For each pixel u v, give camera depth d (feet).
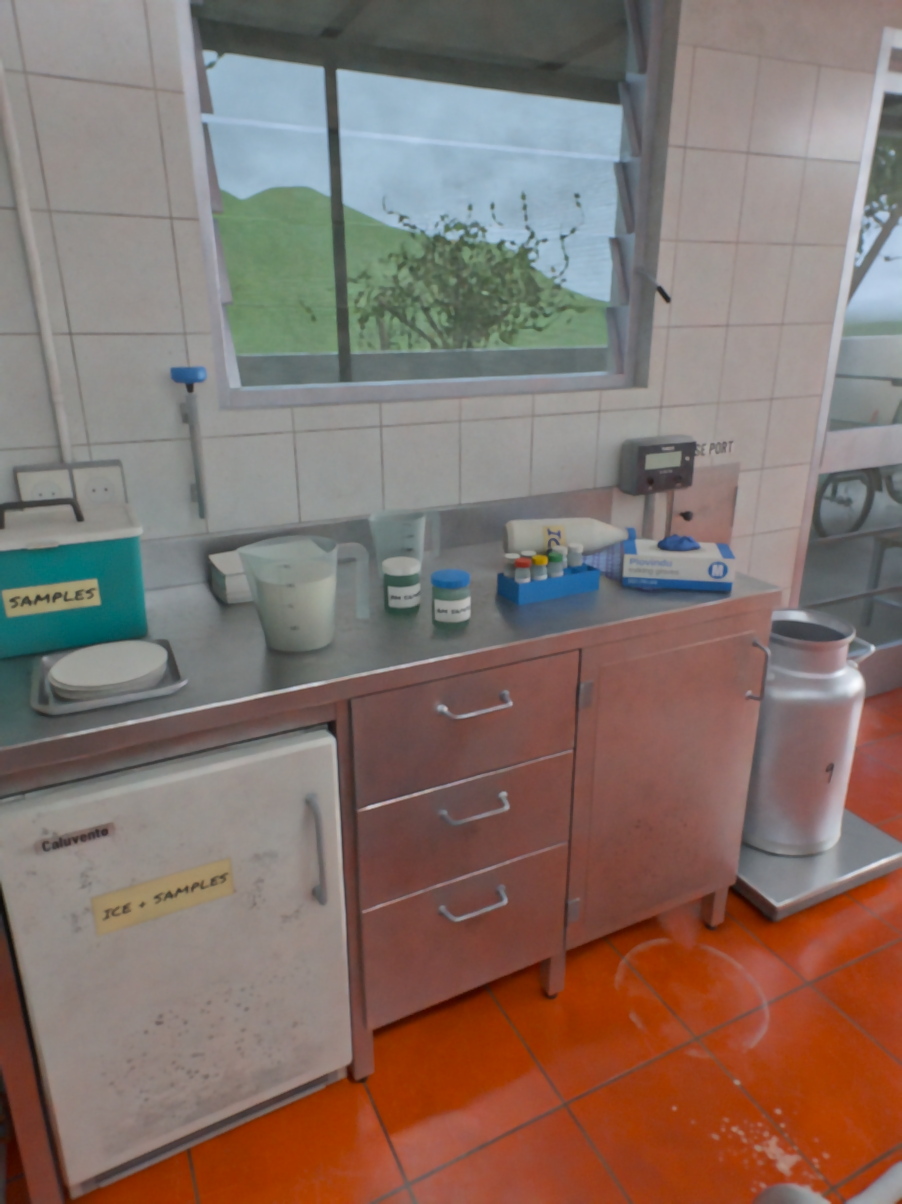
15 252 4.629
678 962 6.237
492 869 5.114
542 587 5.219
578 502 6.866
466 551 6.333
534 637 4.672
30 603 4.342
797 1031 5.668
